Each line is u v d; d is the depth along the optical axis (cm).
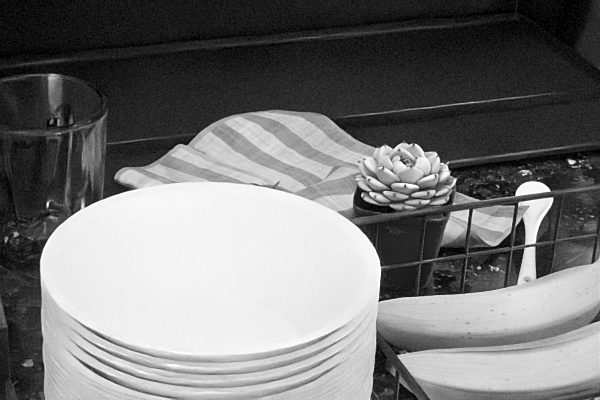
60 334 62.0
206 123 104.5
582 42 120.9
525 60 118.6
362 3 121.4
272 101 108.6
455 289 88.4
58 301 60.7
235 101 108.2
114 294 67.6
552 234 95.3
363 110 108.0
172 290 69.8
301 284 68.7
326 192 93.3
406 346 80.3
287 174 98.2
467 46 120.7
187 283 70.1
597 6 118.0
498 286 89.0
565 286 81.4
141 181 94.5
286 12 119.2
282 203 70.1
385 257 86.9
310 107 108.0
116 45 115.0
